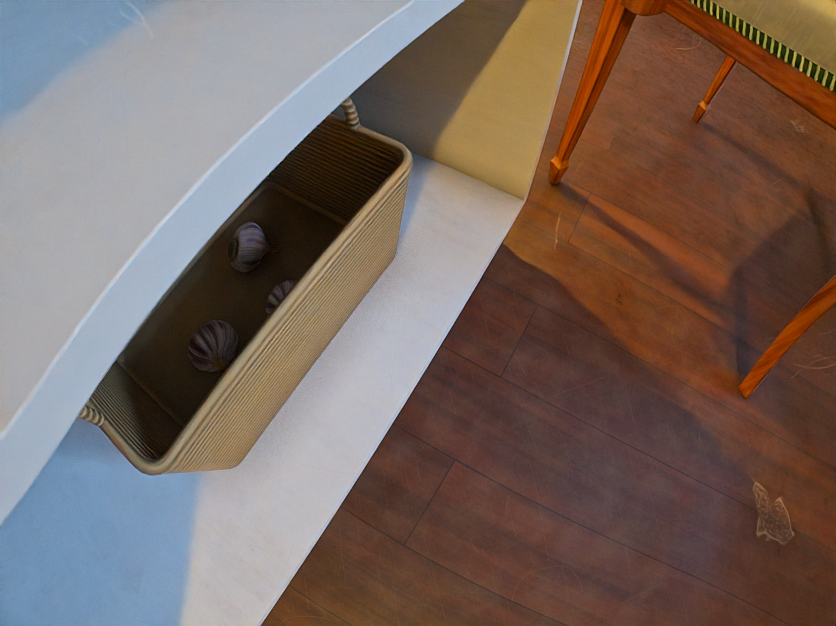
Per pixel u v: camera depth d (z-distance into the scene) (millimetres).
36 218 97
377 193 377
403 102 547
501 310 639
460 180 595
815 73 284
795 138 851
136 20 145
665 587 456
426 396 584
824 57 274
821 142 851
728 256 683
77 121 115
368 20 131
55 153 108
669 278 662
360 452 439
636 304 642
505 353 610
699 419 558
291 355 396
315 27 130
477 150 551
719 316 631
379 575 481
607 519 505
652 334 619
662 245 691
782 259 683
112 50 135
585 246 688
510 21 374
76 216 96
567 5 328
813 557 455
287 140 122
